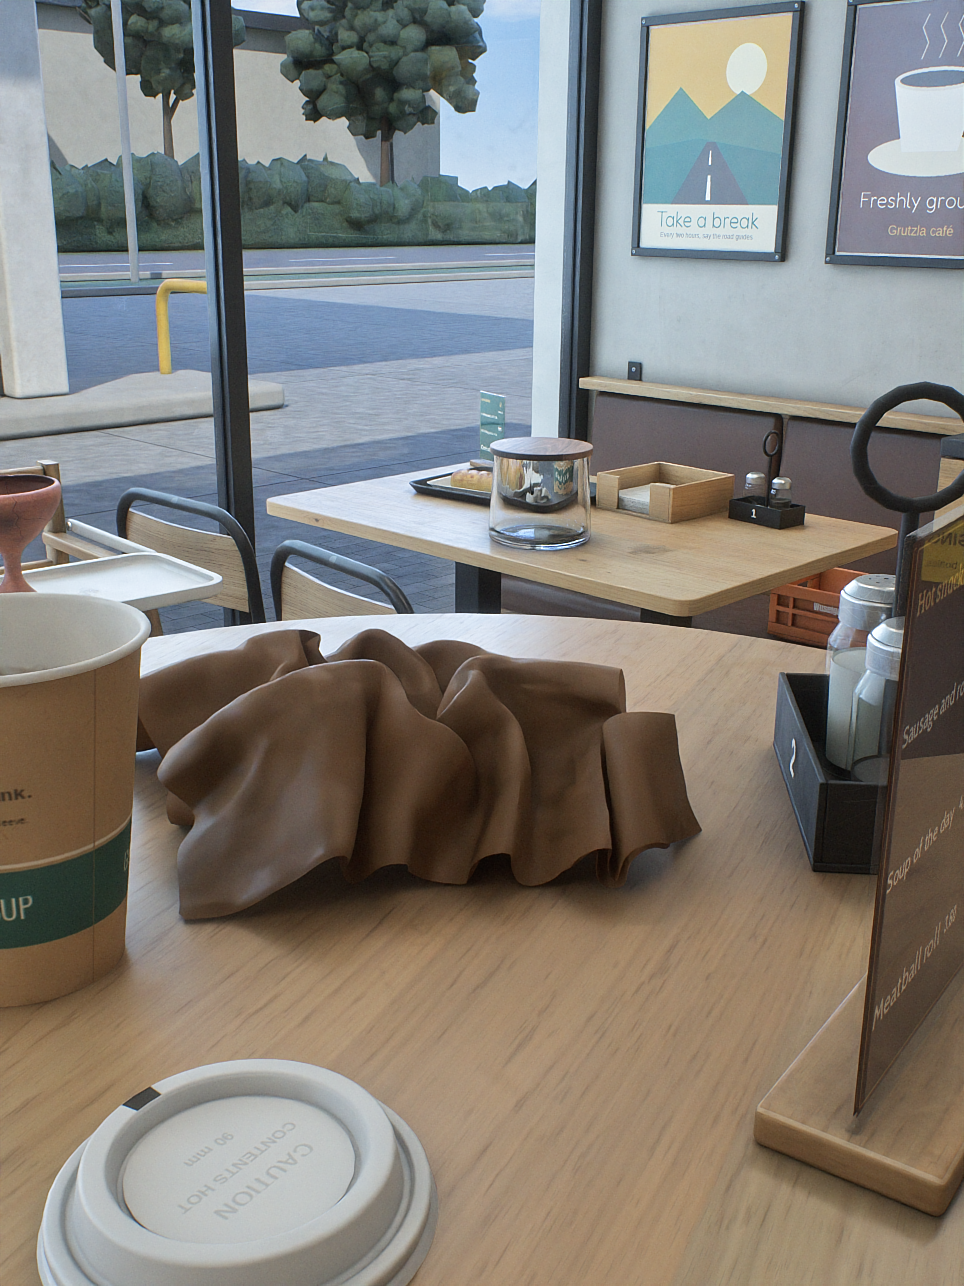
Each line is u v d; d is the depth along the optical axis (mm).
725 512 2695
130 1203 323
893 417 2935
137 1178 331
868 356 3030
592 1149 362
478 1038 408
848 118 2936
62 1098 380
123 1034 409
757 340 3218
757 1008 425
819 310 3090
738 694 695
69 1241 320
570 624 807
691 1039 409
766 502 2609
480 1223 335
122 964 446
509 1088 386
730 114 3131
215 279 2757
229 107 2674
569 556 2351
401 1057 399
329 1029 412
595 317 3540
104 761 411
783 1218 338
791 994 433
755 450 3212
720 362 3302
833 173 2977
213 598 2301
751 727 652
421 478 2994
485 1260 324
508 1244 329
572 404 3590
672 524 2591
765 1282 318
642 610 2548
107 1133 339
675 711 671
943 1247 330
